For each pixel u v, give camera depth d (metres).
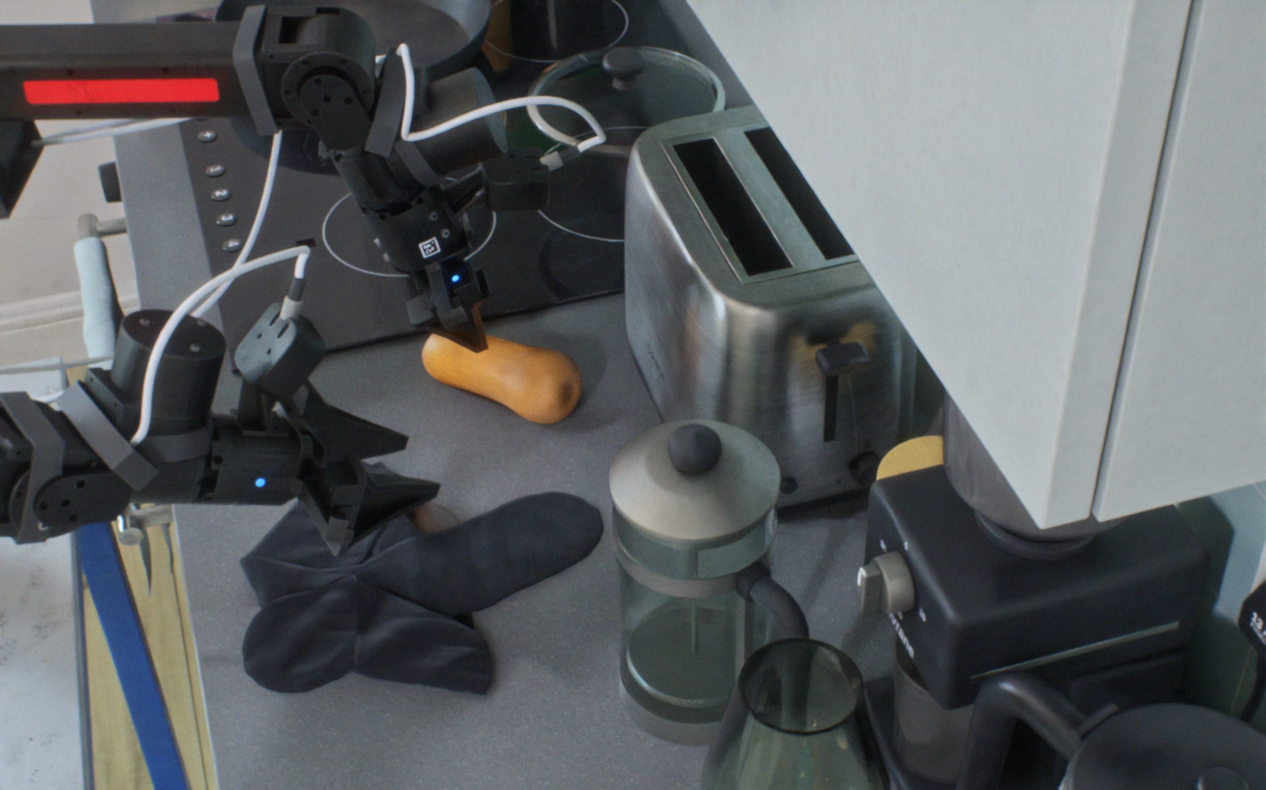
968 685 1.005
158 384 1.053
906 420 1.296
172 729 1.879
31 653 1.311
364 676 1.202
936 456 1.202
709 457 1.046
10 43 1.170
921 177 0.608
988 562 0.998
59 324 2.817
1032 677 0.936
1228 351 0.546
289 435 1.135
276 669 1.207
